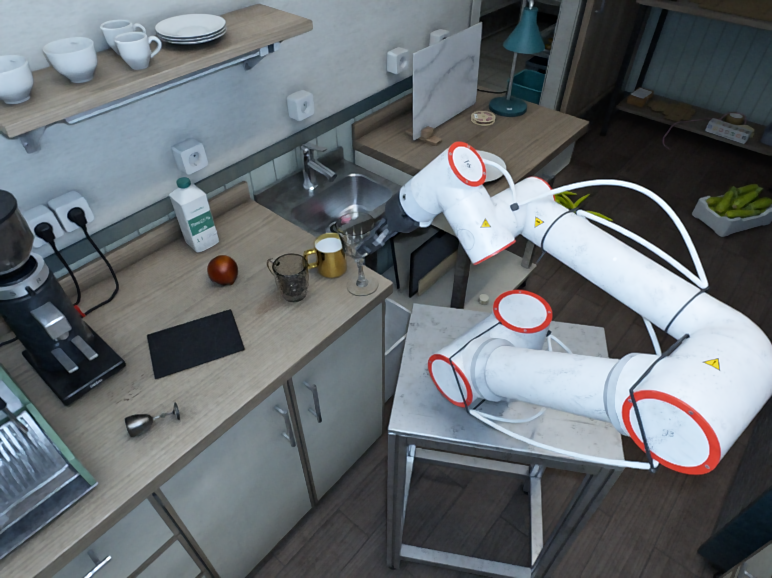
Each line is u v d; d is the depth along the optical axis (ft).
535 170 5.879
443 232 7.609
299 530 5.868
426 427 3.576
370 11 5.519
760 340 2.160
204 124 4.613
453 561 5.216
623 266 2.549
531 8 5.577
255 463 4.294
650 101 12.414
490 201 2.771
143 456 3.325
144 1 3.767
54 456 2.936
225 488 4.114
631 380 2.193
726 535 5.070
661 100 12.499
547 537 5.821
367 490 6.198
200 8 4.105
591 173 11.161
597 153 11.756
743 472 5.838
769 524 4.648
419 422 3.603
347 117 5.973
